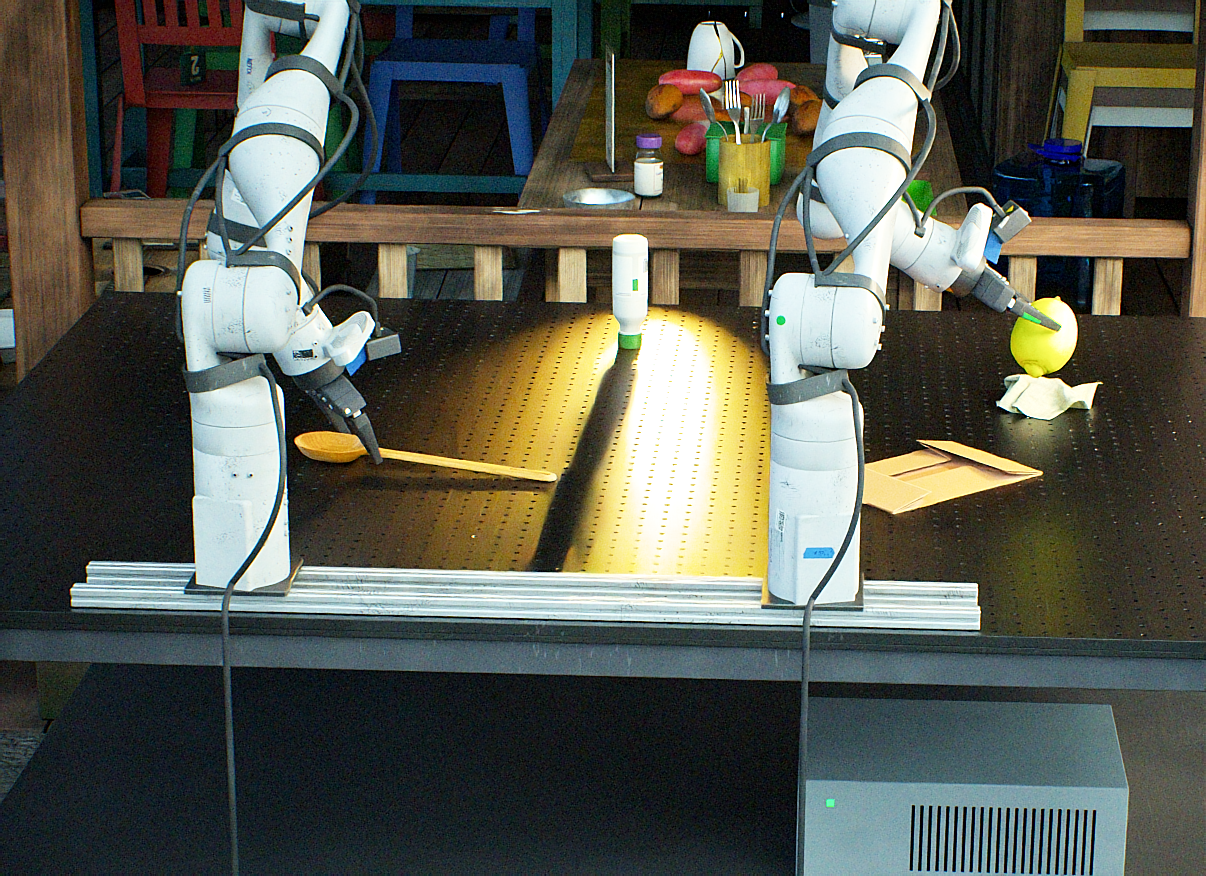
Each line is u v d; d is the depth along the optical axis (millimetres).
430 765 3875
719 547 3274
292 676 4156
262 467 3018
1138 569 3231
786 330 2953
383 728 3988
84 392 3785
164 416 3695
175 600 3060
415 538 3283
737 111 4726
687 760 3906
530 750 3927
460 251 5610
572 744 3949
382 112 7585
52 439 3598
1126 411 3792
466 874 3572
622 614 3051
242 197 3077
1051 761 3572
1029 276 4392
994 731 3656
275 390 2986
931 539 3312
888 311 4235
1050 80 7800
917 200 4745
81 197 4361
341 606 3056
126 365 3905
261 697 4082
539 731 3988
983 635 3036
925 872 3541
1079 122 7164
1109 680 3059
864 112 3064
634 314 4000
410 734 3970
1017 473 3509
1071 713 3715
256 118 3077
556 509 3385
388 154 8030
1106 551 3285
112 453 3550
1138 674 3056
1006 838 3524
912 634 3036
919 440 3607
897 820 3520
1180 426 3734
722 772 3871
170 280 5098
